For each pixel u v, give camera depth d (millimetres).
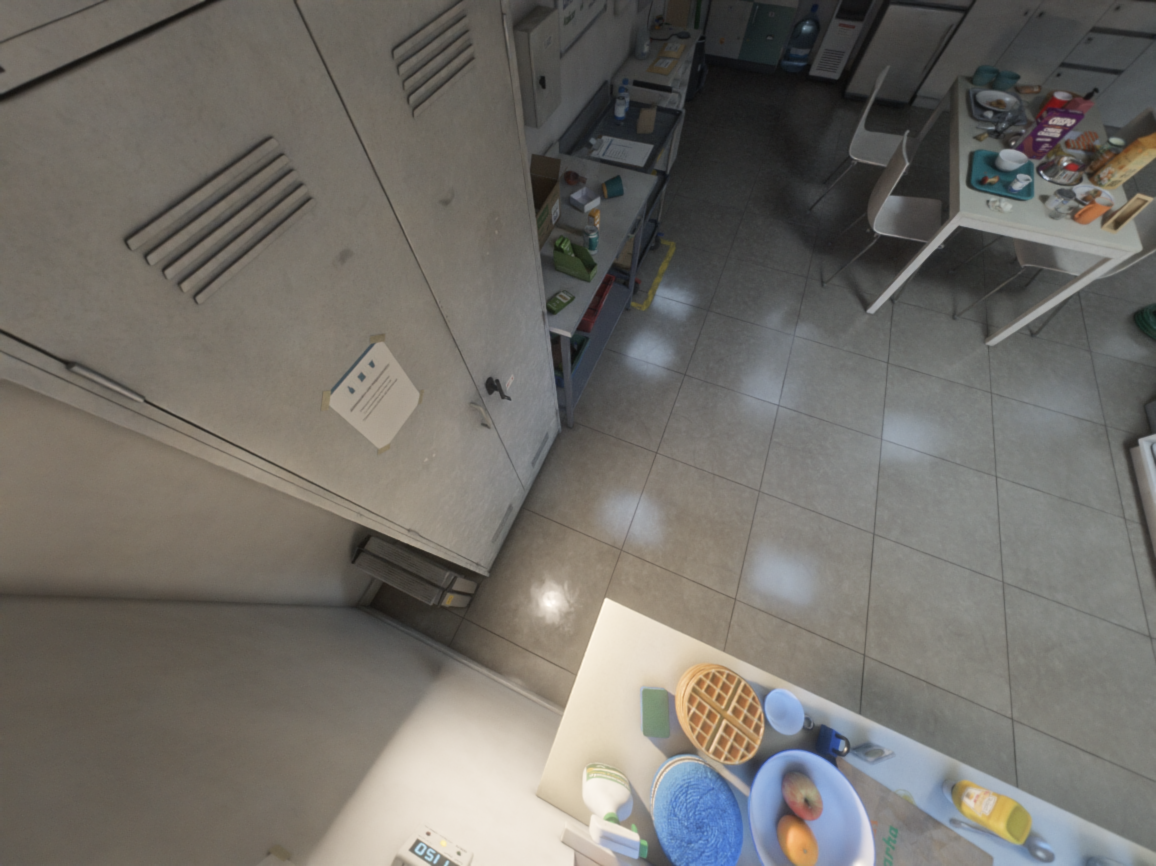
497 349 1126
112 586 864
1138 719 1648
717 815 783
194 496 956
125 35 315
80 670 609
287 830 500
